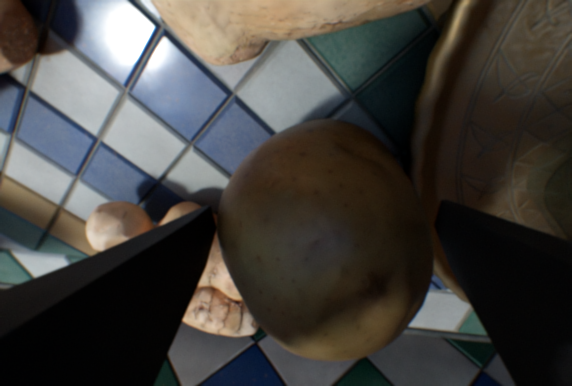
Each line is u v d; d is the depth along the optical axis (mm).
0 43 98
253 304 81
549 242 56
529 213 139
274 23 77
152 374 68
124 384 60
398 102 116
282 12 74
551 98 106
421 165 111
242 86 122
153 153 148
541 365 55
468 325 209
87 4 109
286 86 118
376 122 125
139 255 61
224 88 123
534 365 57
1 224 204
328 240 69
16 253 226
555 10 90
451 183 134
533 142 117
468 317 205
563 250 52
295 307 73
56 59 123
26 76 131
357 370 249
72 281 51
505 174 127
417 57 106
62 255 222
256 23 78
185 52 115
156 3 79
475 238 70
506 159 123
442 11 96
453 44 84
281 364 254
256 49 91
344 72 112
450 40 84
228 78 119
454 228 79
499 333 65
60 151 155
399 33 102
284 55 110
